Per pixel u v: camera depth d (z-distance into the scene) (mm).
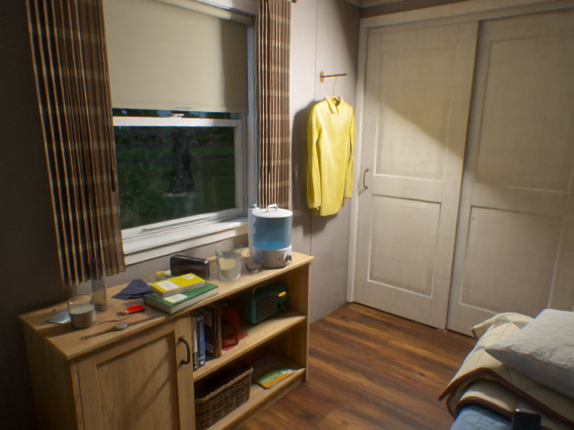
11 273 1410
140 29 1654
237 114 2221
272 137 2172
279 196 2304
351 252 3177
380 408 2061
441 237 2734
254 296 2023
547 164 2316
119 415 1387
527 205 2412
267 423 1947
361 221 3105
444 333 2816
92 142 1455
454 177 2614
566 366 1065
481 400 1156
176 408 1578
